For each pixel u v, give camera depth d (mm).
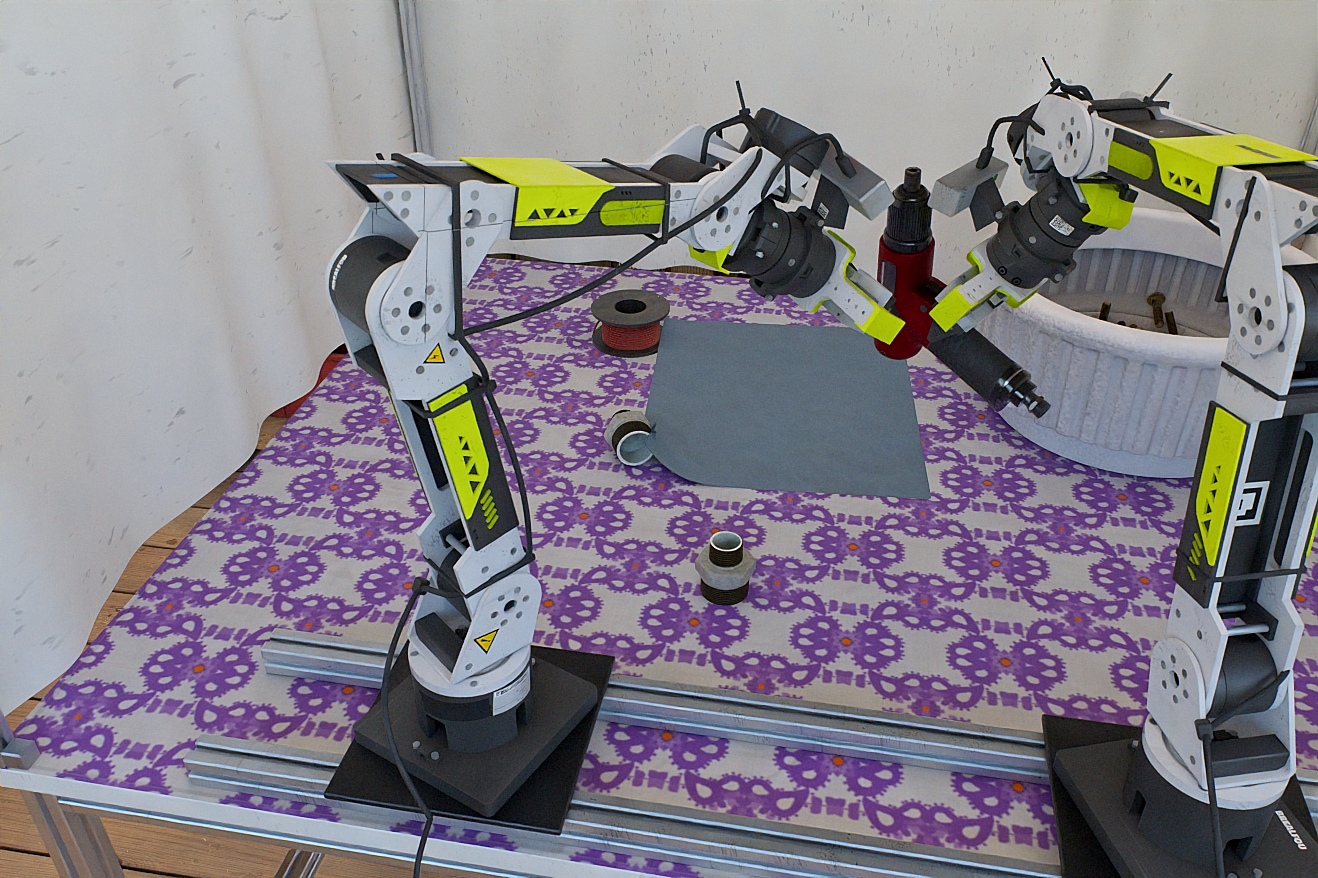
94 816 1002
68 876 1012
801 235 875
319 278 1456
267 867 1698
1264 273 641
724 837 825
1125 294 1503
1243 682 743
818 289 906
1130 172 765
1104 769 852
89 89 986
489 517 776
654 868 838
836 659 1023
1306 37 1410
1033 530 1183
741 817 840
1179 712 764
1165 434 1193
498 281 1702
